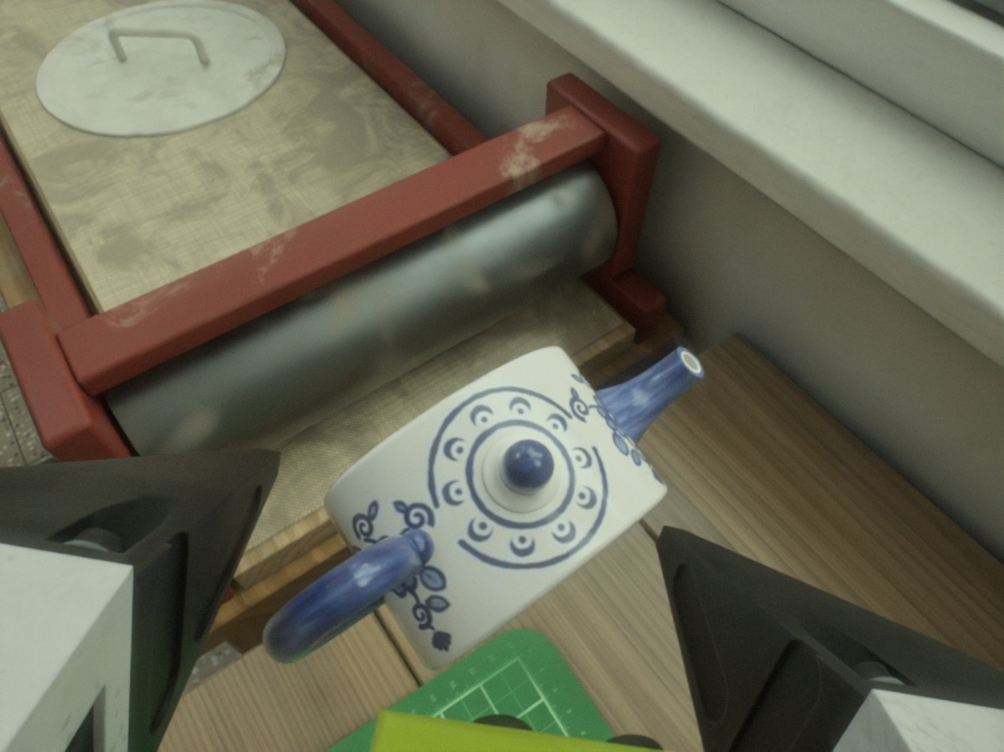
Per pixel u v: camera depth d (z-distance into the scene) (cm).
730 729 9.9
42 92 70.3
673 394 15.9
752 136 39.7
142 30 71.0
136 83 71.8
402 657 40.2
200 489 9.6
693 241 53.9
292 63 74.6
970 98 37.7
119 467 9.8
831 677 8.0
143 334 36.2
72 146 66.2
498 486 12.4
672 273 58.1
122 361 35.4
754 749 9.4
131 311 37.1
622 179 47.8
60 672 5.3
